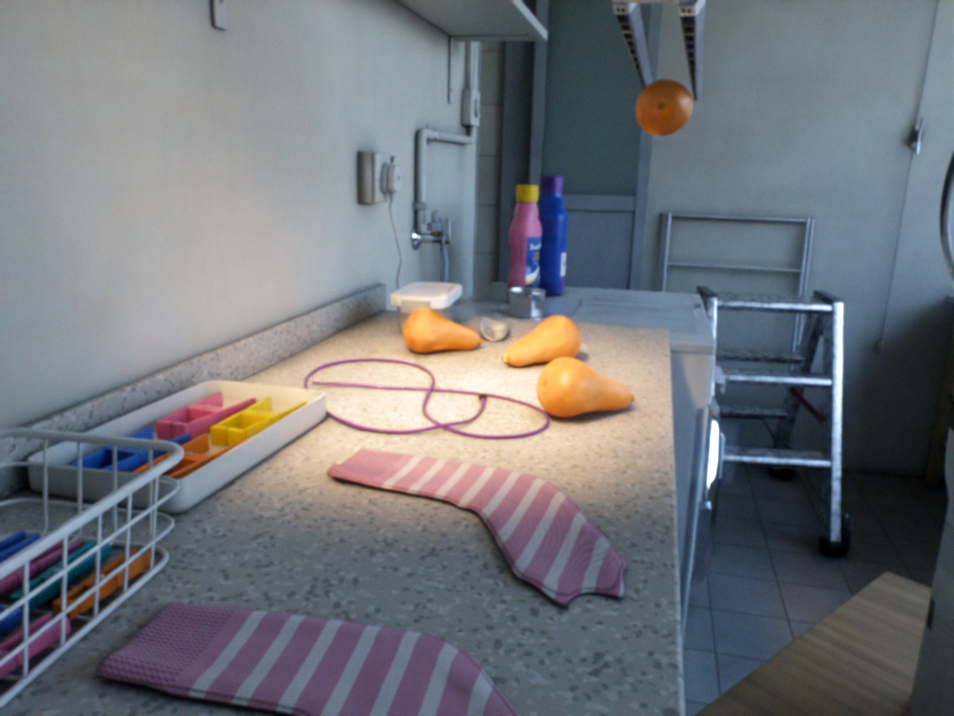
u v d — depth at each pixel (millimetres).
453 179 1908
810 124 2792
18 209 621
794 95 2781
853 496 2804
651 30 2755
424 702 387
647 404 908
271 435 711
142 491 591
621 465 718
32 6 618
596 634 455
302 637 437
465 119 1930
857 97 2737
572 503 622
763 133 2835
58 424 664
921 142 2724
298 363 1052
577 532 571
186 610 458
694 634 1939
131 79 739
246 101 943
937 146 2716
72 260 683
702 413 1412
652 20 2747
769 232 2913
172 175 812
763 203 2894
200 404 794
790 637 1938
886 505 2734
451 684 401
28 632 422
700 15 827
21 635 418
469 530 581
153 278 796
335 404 877
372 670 410
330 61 1166
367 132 1334
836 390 2360
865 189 2802
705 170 2913
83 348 705
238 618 452
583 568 521
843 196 2824
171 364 838
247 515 596
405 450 741
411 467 688
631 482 679
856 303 2903
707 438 1577
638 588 507
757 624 1990
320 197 1170
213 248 899
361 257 1354
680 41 2825
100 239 715
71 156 672
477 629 457
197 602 477
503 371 1038
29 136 626
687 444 1432
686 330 1481
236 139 928
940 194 2750
